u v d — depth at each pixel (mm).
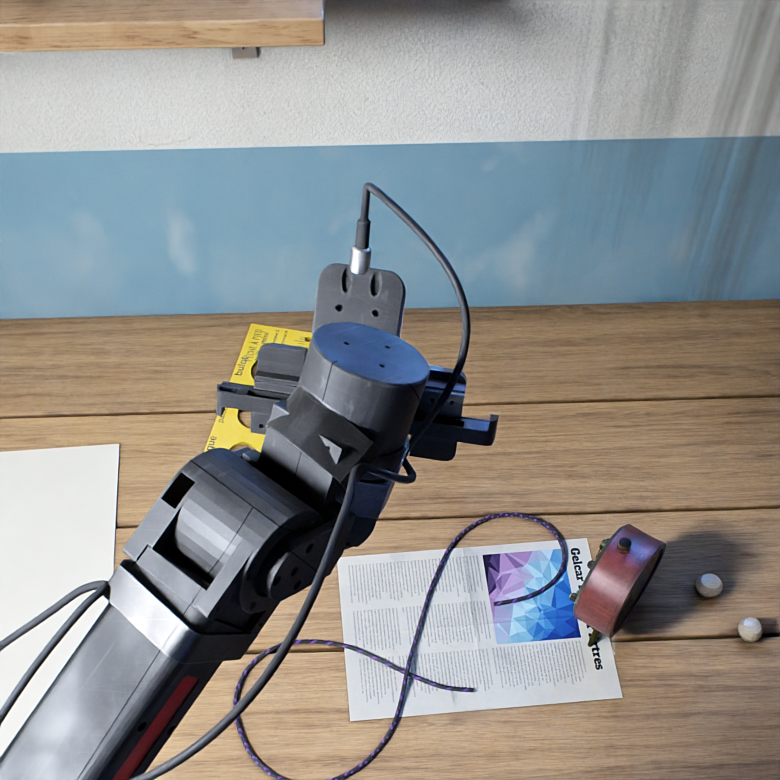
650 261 1296
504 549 1151
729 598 1122
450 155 1166
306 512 553
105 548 1149
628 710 1057
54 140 1133
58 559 1142
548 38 1062
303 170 1174
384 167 1175
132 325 1317
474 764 1028
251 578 545
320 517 568
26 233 1227
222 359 1289
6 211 1202
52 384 1268
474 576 1134
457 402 694
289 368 710
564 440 1229
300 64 1074
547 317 1326
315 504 582
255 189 1191
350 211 1220
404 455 623
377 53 1068
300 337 1302
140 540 554
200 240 1245
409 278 1303
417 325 1319
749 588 1129
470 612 1112
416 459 1214
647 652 1090
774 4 1043
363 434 566
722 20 1054
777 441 1229
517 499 1186
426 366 585
